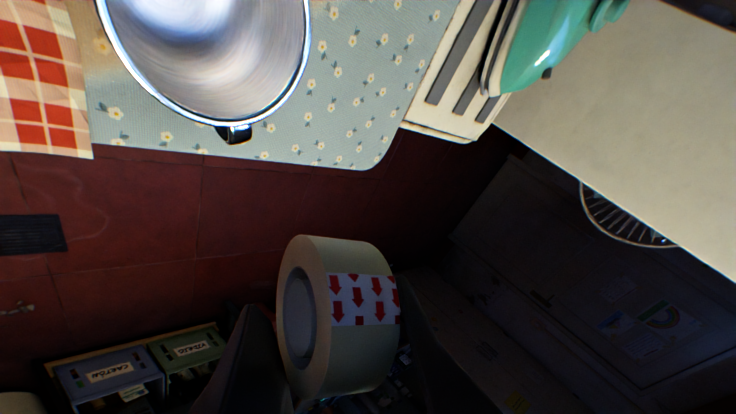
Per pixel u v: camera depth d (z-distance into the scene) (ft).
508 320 9.338
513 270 8.848
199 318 5.673
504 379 7.740
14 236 3.057
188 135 0.775
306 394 0.312
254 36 0.659
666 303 7.029
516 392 7.588
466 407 0.216
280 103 0.659
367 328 0.267
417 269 9.636
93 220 3.373
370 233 6.912
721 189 1.336
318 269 0.269
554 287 8.340
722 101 1.258
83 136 0.655
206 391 0.267
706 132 1.310
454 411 0.216
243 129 0.682
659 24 1.293
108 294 4.179
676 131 1.361
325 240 0.292
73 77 0.583
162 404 5.550
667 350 7.298
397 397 7.673
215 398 0.261
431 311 8.420
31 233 3.124
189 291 5.014
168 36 0.615
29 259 3.295
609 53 1.408
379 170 5.490
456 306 9.120
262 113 0.654
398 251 8.462
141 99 0.669
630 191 1.515
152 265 4.238
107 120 0.662
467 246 9.446
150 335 5.258
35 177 2.815
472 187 8.151
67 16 0.525
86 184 3.085
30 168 2.749
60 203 3.078
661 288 6.986
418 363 0.246
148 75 0.572
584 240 7.591
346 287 0.261
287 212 4.960
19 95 0.561
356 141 1.105
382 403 5.967
